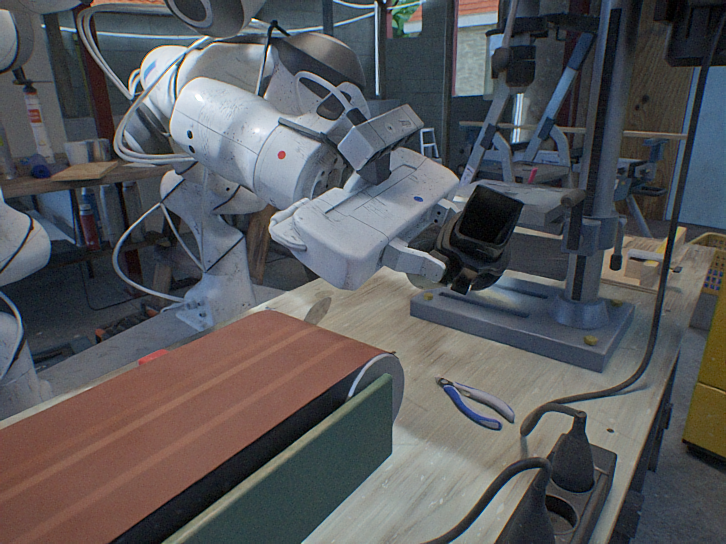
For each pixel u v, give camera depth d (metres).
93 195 2.670
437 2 7.504
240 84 0.670
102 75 2.728
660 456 1.742
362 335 0.825
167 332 1.237
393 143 0.405
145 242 2.808
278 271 3.496
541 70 4.417
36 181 1.919
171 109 0.690
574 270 0.765
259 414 0.237
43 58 2.944
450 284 0.416
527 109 4.605
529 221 0.715
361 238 0.382
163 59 0.706
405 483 0.522
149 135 0.805
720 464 1.701
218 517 0.197
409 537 0.461
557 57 4.286
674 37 0.593
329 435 0.246
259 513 0.216
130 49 6.131
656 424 1.222
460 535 0.462
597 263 0.749
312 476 0.242
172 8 0.470
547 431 0.594
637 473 1.243
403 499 0.502
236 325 0.324
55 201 4.236
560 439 0.519
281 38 0.554
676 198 0.597
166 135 0.803
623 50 0.646
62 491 0.195
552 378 0.698
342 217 0.404
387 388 0.282
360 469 0.277
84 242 3.352
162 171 2.201
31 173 1.985
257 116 0.463
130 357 1.128
